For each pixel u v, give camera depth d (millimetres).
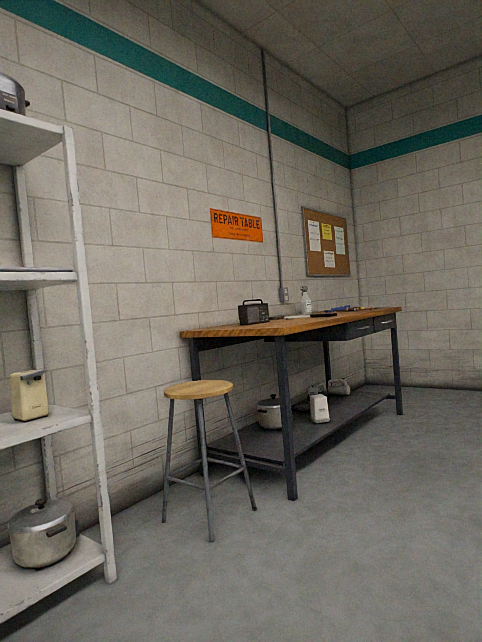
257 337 3075
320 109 4183
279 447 2446
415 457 2580
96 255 2157
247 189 3184
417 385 4407
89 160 2149
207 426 2735
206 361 2754
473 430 2968
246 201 3168
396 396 3483
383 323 3216
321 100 4209
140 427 2323
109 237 2221
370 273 4626
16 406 1578
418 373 4392
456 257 4079
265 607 1422
